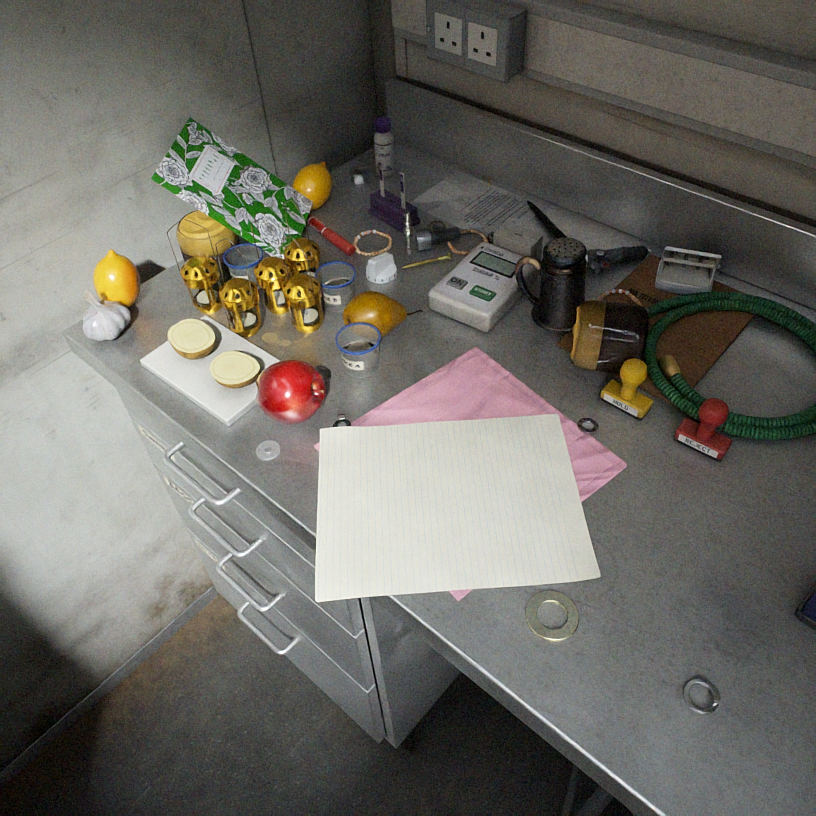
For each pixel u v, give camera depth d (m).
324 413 0.867
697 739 0.606
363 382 0.899
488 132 1.142
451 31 1.017
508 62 0.988
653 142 0.999
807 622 0.662
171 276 1.059
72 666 1.440
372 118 1.336
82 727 1.519
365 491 0.787
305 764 1.453
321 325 0.973
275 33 1.091
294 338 0.958
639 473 0.789
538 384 0.883
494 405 0.863
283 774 1.442
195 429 0.860
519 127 1.102
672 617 0.678
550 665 0.653
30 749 1.459
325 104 1.234
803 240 0.905
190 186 0.975
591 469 0.794
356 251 1.073
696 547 0.726
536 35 0.982
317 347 0.944
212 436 0.851
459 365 0.910
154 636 1.601
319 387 0.839
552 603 0.693
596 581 0.706
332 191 1.191
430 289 1.013
